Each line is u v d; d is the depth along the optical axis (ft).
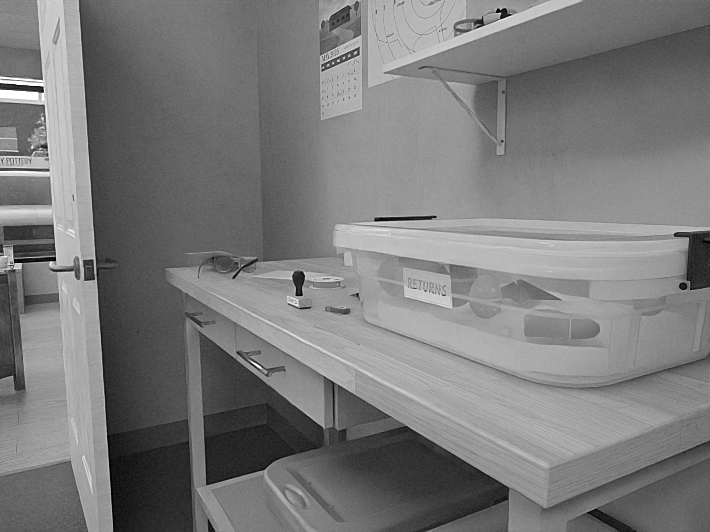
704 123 2.941
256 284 4.570
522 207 4.072
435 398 1.954
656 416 1.780
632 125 3.291
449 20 4.616
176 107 7.916
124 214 7.708
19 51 18.657
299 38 7.122
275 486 3.848
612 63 3.375
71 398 6.836
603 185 3.484
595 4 2.562
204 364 8.493
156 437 8.223
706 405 1.871
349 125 6.170
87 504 5.936
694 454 2.125
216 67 8.143
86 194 4.745
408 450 4.445
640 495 3.408
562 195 3.758
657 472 2.006
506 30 2.953
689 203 3.036
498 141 4.174
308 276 4.984
